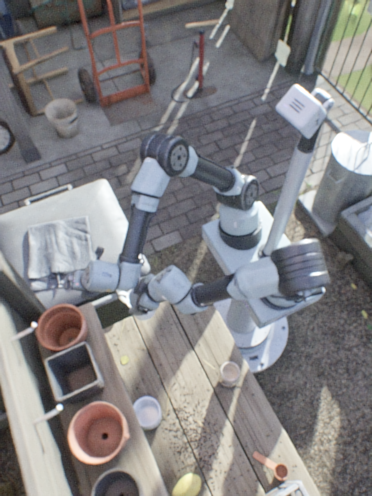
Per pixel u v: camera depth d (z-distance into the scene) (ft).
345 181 7.486
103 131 10.145
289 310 4.843
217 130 10.211
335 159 7.349
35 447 2.170
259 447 3.944
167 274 3.533
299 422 6.689
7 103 8.180
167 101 10.737
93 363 2.725
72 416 2.970
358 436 6.584
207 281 8.016
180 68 11.457
